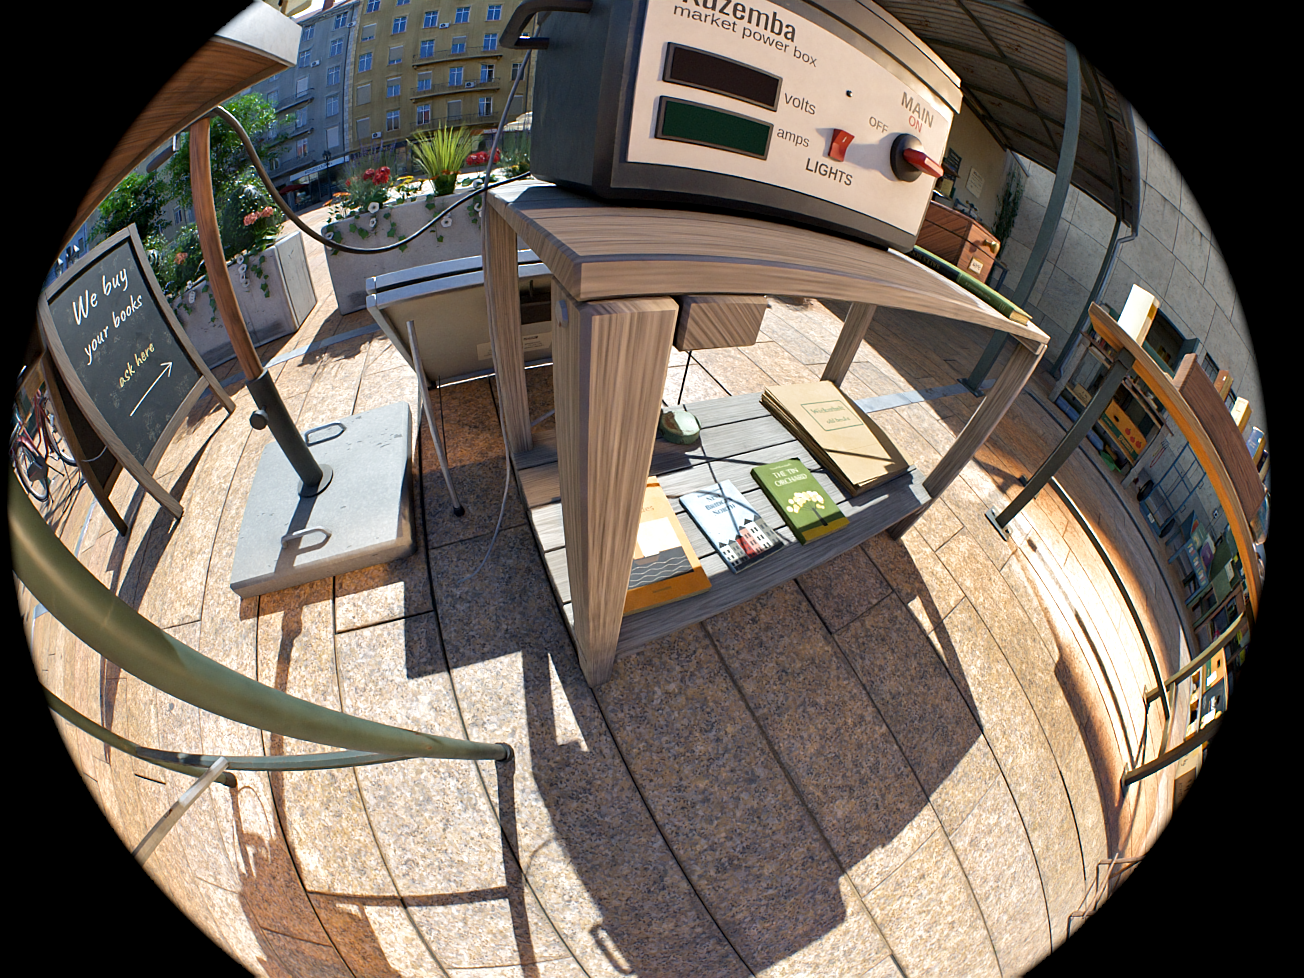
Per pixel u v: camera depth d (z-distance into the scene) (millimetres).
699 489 624
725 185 182
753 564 539
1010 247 3258
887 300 165
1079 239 1997
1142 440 1143
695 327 136
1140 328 333
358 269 1252
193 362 658
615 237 124
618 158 152
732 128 149
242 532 551
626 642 447
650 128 141
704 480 639
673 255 113
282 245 1006
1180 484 1344
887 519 624
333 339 1213
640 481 193
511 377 525
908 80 117
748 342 152
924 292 172
